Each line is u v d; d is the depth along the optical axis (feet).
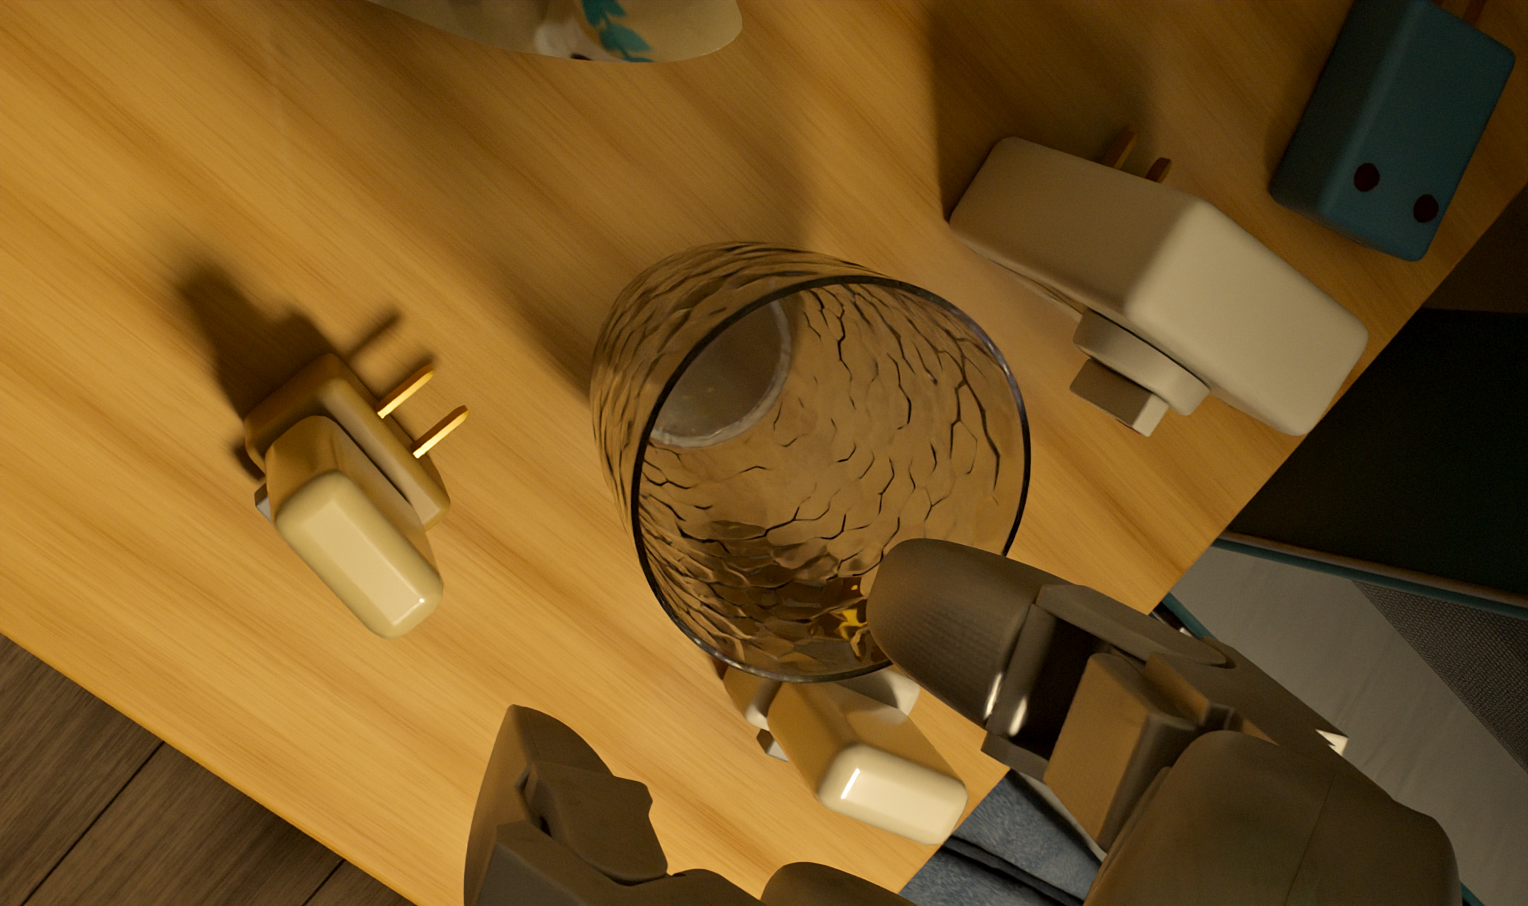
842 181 1.438
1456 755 2.952
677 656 1.524
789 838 1.617
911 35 1.418
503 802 0.668
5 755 4.290
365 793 1.473
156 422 1.327
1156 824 0.567
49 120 1.239
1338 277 1.616
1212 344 1.208
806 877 0.913
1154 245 1.187
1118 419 1.289
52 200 1.256
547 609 1.473
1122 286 1.195
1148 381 1.262
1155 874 0.536
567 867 0.584
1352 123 1.476
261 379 1.342
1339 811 0.591
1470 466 1.998
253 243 1.310
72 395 1.302
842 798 1.331
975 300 1.508
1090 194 1.289
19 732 4.284
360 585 1.162
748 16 1.373
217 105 1.272
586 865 0.591
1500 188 1.642
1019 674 0.823
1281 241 1.585
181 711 1.402
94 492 1.329
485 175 1.348
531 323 1.394
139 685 1.385
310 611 1.410
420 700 1.463
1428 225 1.519
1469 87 1.489
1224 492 1.649
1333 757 0.685
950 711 1.629
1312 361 1.238
